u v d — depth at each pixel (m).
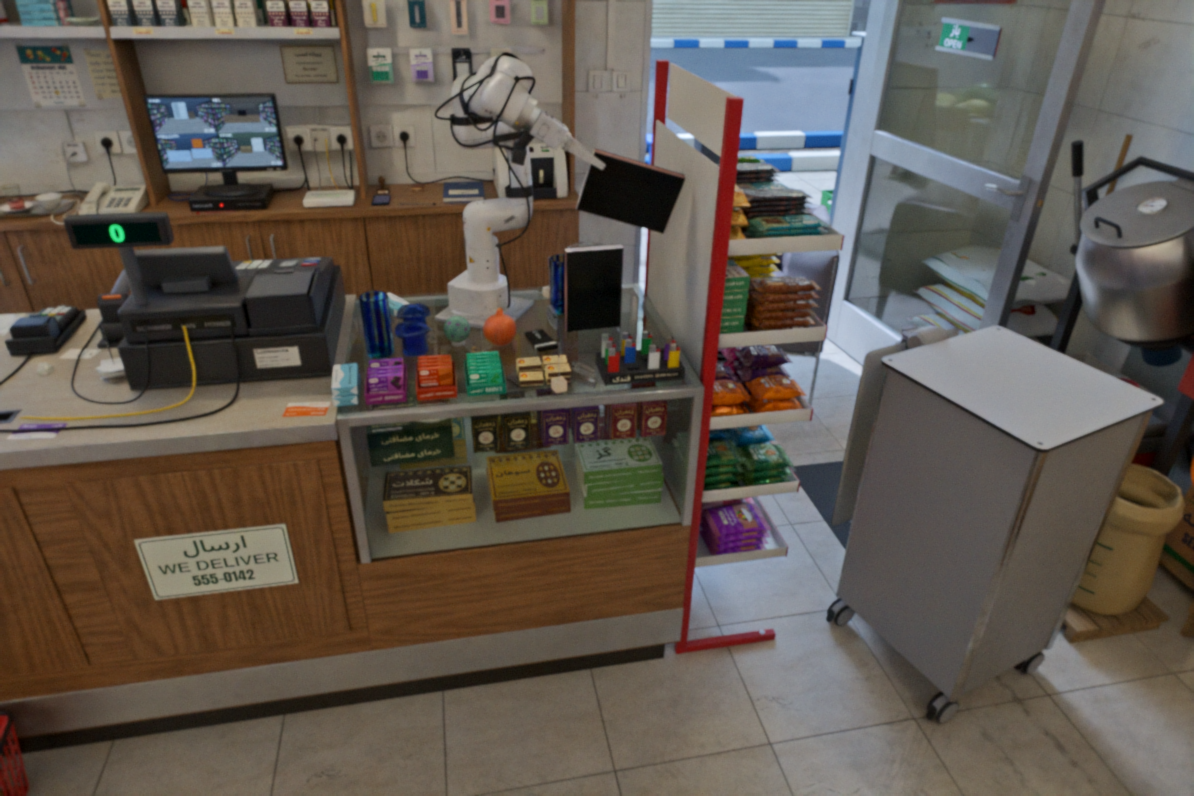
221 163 2.872
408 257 3.093
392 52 3.016
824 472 3.029
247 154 2.875
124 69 2.728
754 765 1.947
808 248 1.715
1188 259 2.220
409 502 1.878
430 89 3.113
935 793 1.894
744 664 2.220
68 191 3.025
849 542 2.226
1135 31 2.948
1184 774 1.952
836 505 2.287
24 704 1.813
